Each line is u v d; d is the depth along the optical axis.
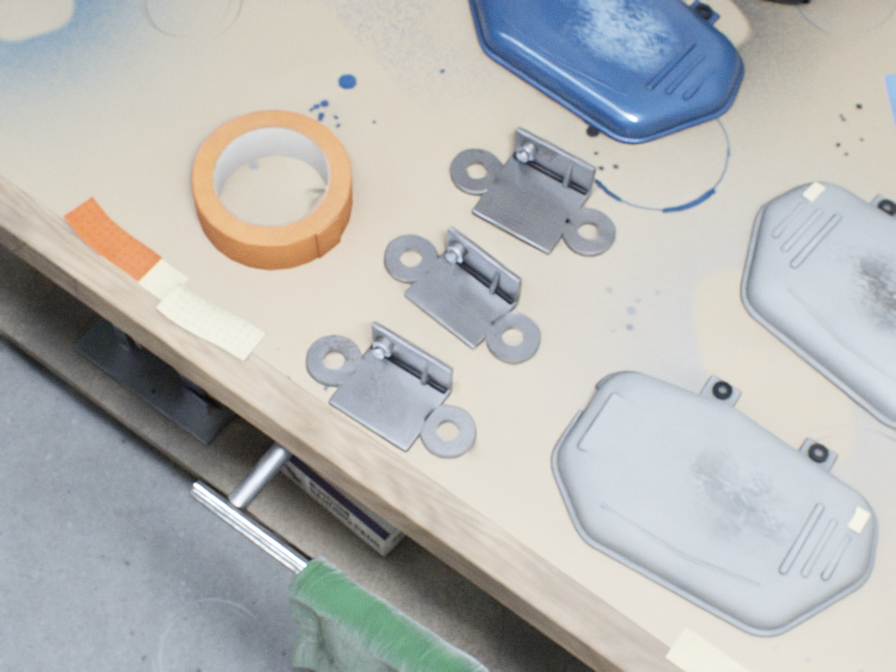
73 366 1.883
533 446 1.148
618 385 1.145
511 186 1.229
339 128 1.253
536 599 1.102
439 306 1.186
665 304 1.197
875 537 1.119
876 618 1.102
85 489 2.084
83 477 2.091
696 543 1.094
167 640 2.005
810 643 1.094
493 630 1.765
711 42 1.265
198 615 2.019
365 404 1.152
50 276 1.230
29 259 1.231
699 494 1.108
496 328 1.179
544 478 1.138
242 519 1.186
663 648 1.090
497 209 1.220
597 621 1.097
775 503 1.107
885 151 1.257
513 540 1.119
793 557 1.090
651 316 1.193
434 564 1.794
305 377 1.166
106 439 2.114
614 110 1.240
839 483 1.118
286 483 1.829
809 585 1.087
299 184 1.232
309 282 1.198
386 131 1.253
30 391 2.139
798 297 1.174
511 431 1.152
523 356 1.171
